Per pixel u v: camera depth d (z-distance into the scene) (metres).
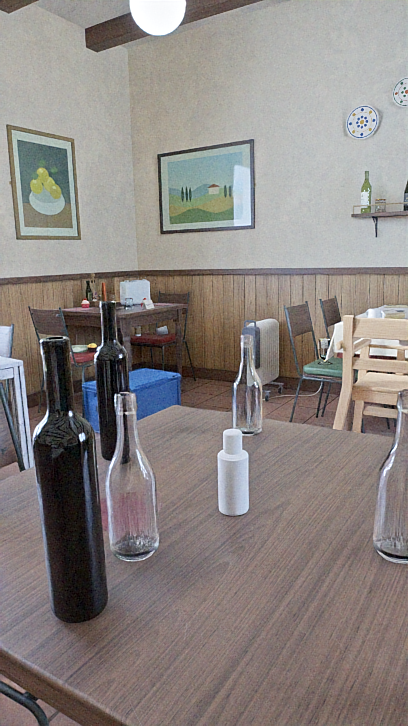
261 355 3.960
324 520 0.723
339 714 0.409
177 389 3.603
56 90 3.961
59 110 4.007
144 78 4.564
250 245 4.333
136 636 0.506
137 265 5.009
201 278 4.653
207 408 3.893
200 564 0.627
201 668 0.463
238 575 0.602
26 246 3.868
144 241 4.912
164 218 4.725
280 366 4.401
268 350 4.054
